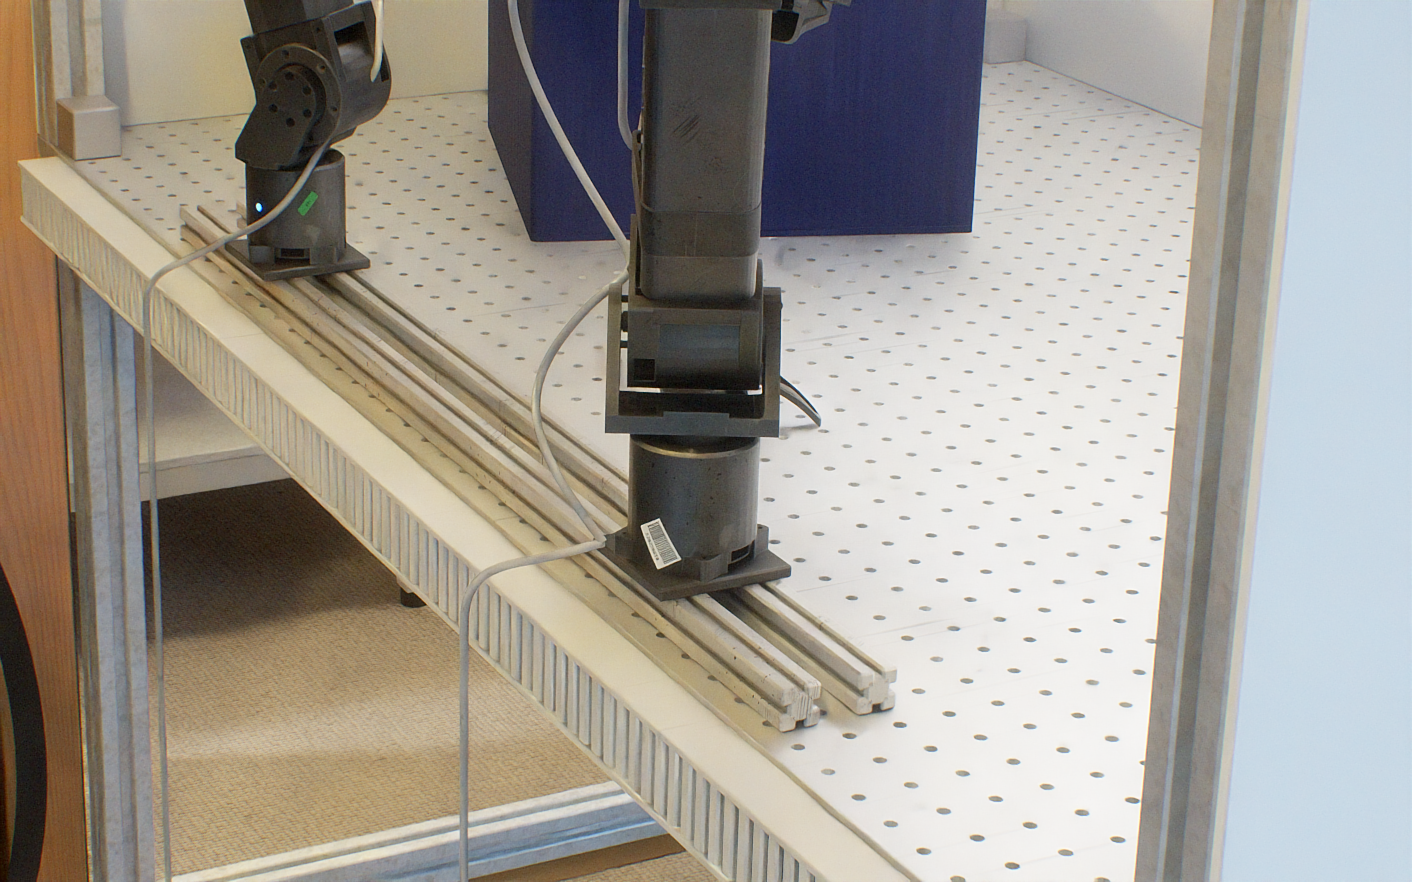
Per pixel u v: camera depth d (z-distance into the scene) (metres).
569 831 2.523
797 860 1.171
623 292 1.831
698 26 1.194
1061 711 1.289
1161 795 0.994
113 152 2.093
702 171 1.255
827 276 1.872
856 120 1.930
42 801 2.426
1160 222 2.004
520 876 2.847
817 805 1.208
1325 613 0.954
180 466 3.248
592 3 1.876
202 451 3.258
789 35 1.706
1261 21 0.902
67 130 2.085
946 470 1.558
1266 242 0.902
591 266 1.880
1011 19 2.418
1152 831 1.001
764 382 1.345
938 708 1.289
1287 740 0.965
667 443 1.343
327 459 1.605
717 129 1.236
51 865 2.573
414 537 1.502
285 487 3.789
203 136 2.154
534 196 1.916
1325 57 0.878
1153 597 1.408
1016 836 1.181
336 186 1.778
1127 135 2.219
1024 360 1.728
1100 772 1.235
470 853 2.482
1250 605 0.937
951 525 1.487
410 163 2.099
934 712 1.285
